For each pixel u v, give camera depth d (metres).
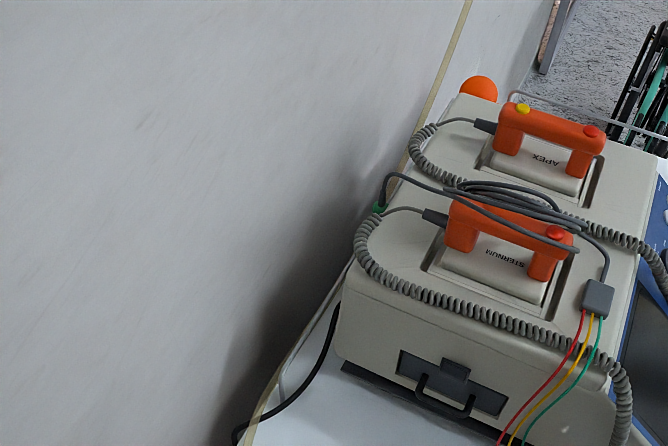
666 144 2.246
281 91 0.598
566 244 0.551
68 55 0.340
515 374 0.580
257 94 0.556
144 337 0.530
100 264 0.436
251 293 0.718
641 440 0.562
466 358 0.599
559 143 0.665
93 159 0.390
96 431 0.513
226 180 0.563
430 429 0.708
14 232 0.351
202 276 0.589
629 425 0.538
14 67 0.310
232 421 0.822
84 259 0.418
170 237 0.510
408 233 0.633
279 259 0.761
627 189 0.685
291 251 0.790
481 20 1.371
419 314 0.587
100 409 0.506
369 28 0.752
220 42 0.472
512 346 0.556
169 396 0.618
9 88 0.312
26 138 0.334
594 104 2.751
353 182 0.928
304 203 0.770
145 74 0.406
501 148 0.703
